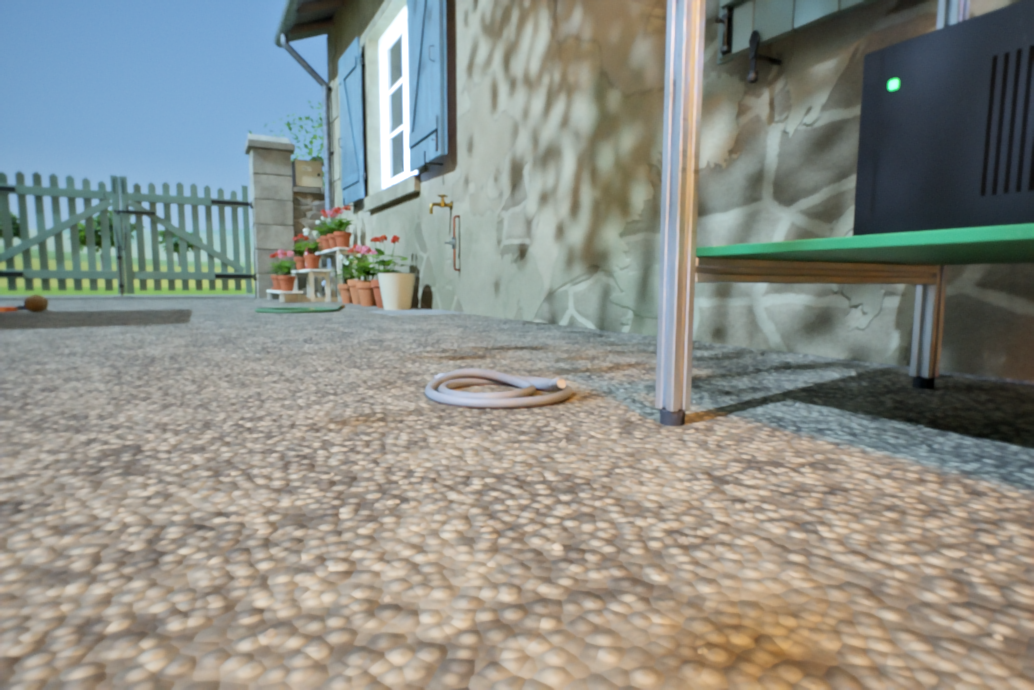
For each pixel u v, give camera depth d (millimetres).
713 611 326
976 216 609
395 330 2229
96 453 618
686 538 414
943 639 301
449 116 3583
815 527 440
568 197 2484
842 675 273
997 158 590
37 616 318
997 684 268
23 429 716
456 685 265
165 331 2128
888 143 683
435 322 2692
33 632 303
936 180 640
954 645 296
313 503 482
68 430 713
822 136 1471
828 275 865
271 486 521
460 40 3384
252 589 347
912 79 656
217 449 635
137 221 5933
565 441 675
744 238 1696
